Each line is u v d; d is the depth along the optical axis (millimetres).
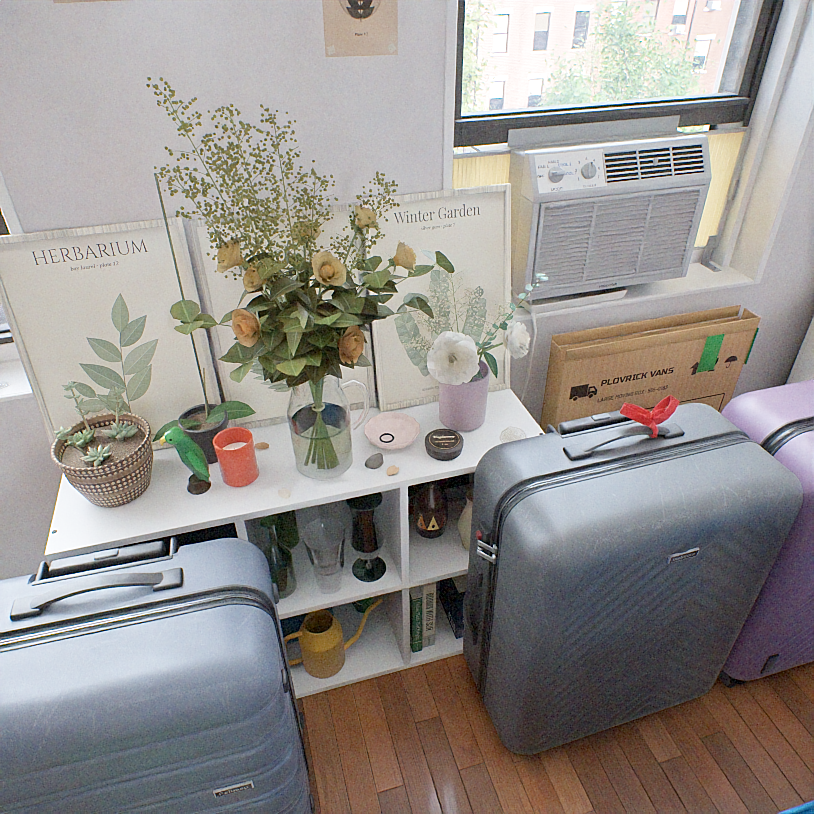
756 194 1483
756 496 993
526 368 1496
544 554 924
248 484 1144
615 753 1337
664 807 1252
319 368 977
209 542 956
